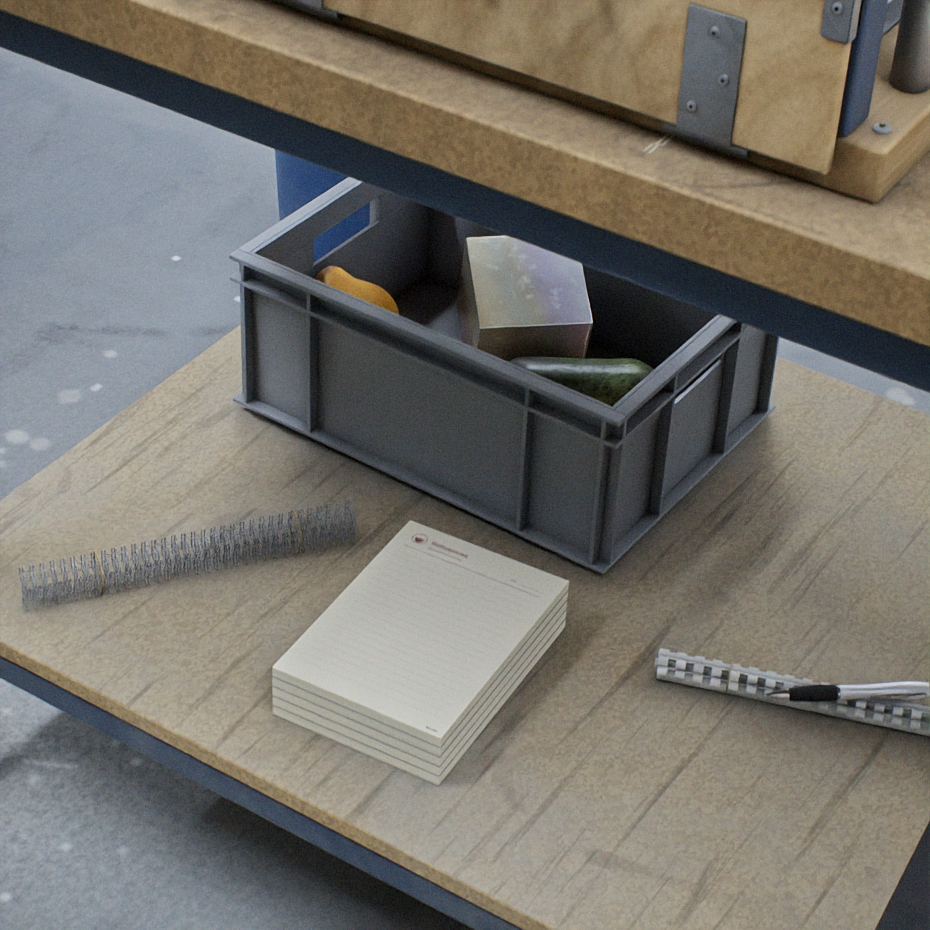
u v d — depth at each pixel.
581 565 1.877
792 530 1.926
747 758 1.701
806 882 1.603
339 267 2.060
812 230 1.109
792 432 2.040
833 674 1.781
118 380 2.443
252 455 1.982
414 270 2.179
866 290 1.103
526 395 1.801
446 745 1.652
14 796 1.941
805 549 1.906
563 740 1.709
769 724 1.732
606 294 2.080
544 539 1.878
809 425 2.050
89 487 1.937
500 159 1.193
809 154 1.122
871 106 1.148
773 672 1.746
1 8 1.353
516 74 1.215
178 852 1.896
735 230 1.129
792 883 1.602
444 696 1.671
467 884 1.591
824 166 1.121
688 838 1.633
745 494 1.964
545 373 1.933
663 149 1.169
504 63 1.201
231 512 1.916
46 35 1.392
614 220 1.170
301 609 1.819
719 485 1.973
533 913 1.570
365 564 1.868
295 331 1.946
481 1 1.189
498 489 1.892
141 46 1.302
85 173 2.796
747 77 1.120
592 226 1.224
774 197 1.134
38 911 1.839
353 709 1.668
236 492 1.939
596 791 1.667
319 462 1.977
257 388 2.015
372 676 1.686
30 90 2.964
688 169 1.153
